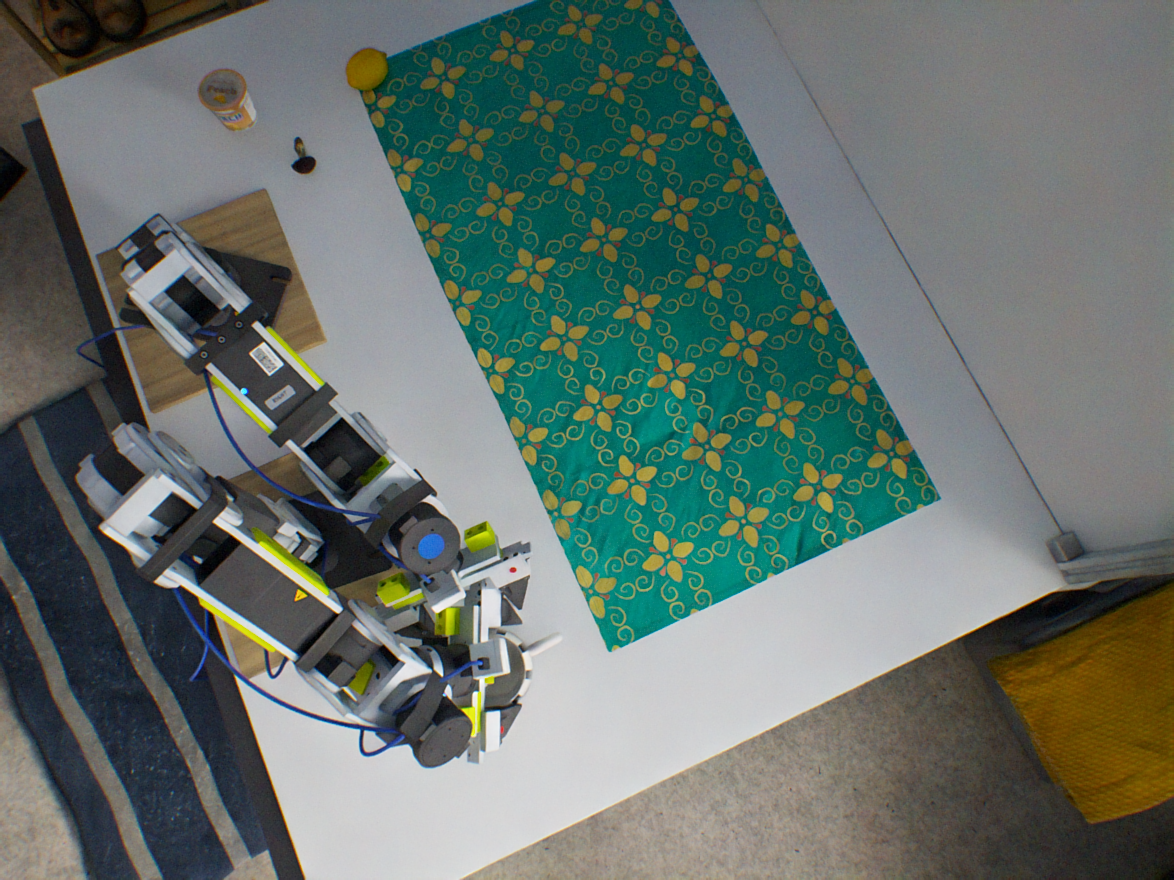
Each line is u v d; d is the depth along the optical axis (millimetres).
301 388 844
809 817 1789
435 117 1283
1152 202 787
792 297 1218
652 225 1243
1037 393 1070
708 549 1138
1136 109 762
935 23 964
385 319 1212
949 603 1123
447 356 1200
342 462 850
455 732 836
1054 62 827
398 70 1301
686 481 1159
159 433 769
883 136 1155
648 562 1135
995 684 1773
